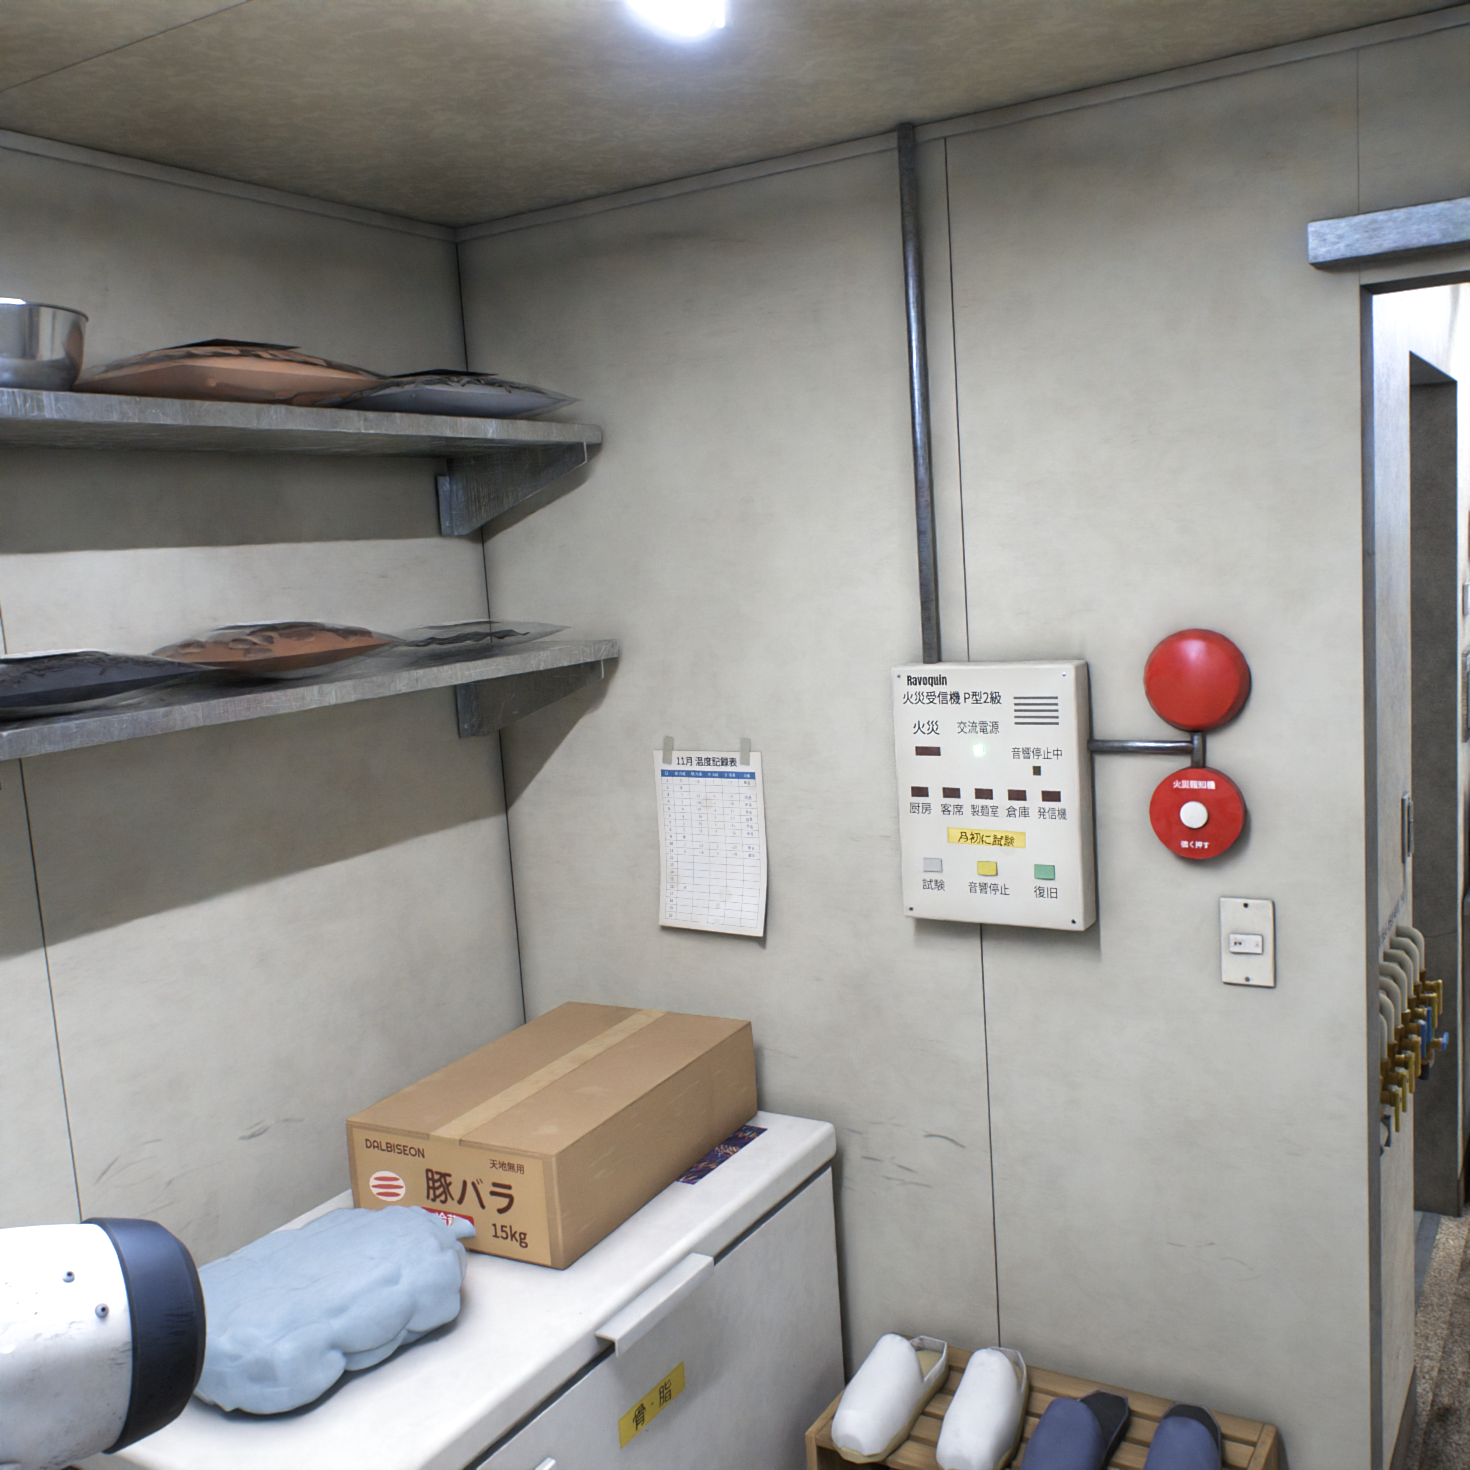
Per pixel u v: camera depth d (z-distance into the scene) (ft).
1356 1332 6.542
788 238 7.181
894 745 7.291
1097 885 6.855
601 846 8.339
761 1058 7.985
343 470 7.532
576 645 7.622
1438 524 11.273
